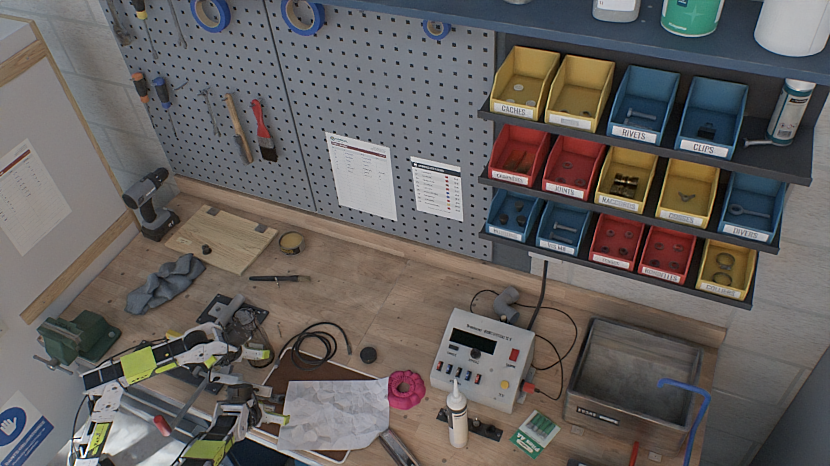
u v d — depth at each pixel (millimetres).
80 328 1944
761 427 2062
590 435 1712
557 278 1977
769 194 1446
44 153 1945
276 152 2093
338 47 1686
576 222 1695
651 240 1634
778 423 1991
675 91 1327
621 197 1431
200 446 1428
